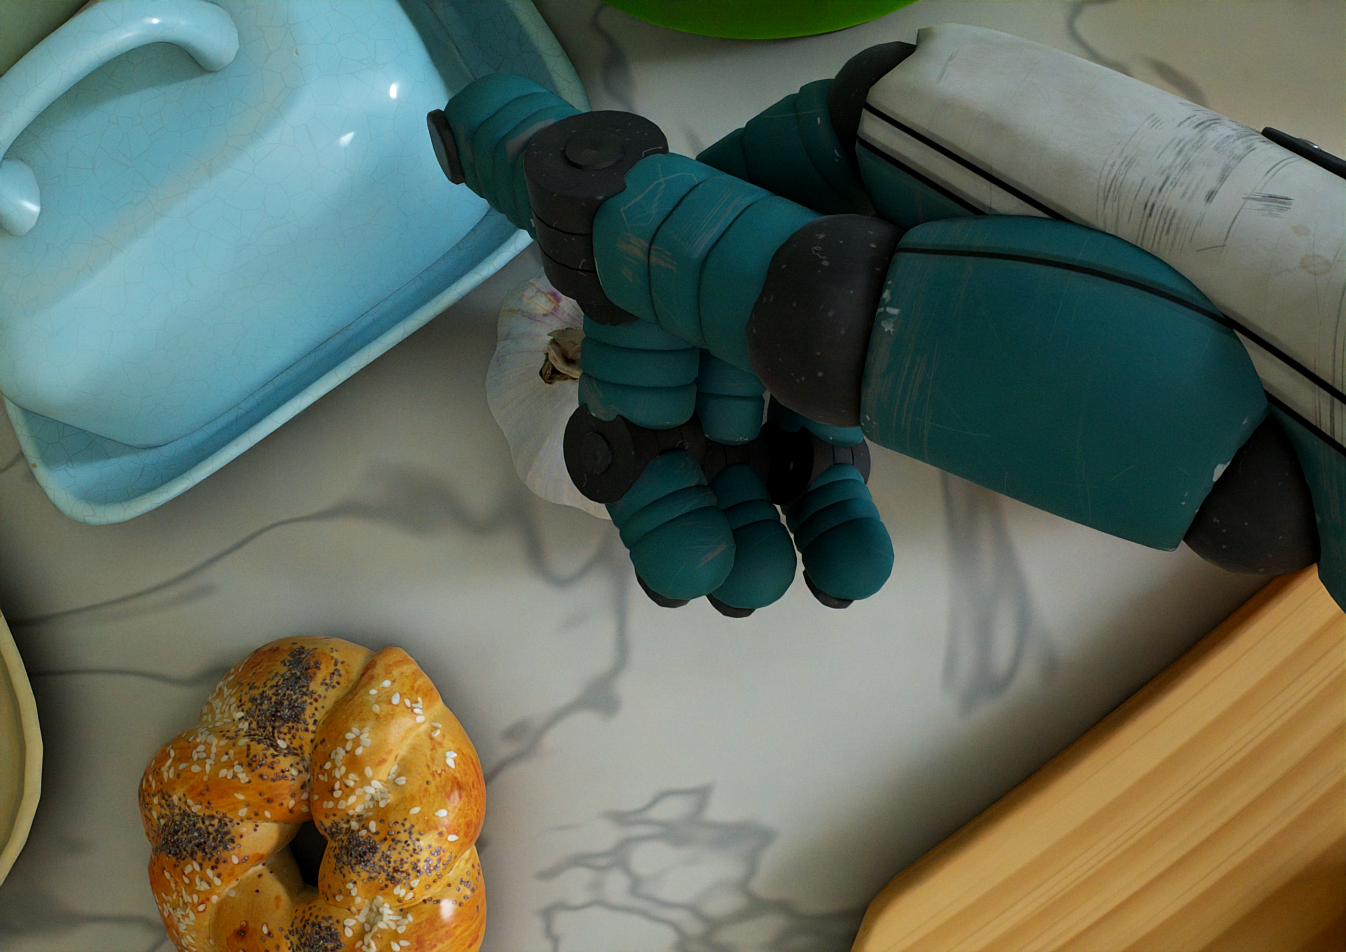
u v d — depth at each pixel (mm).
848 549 197
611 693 284
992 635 268
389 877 262
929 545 273
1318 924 226
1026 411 120
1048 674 264
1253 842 232
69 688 316
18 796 302
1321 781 230
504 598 293
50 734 316
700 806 277
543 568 291
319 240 263
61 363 257
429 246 291
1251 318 111
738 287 135
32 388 261
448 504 298
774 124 152
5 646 304
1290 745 232
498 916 283
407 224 278
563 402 249
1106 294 116
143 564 315
